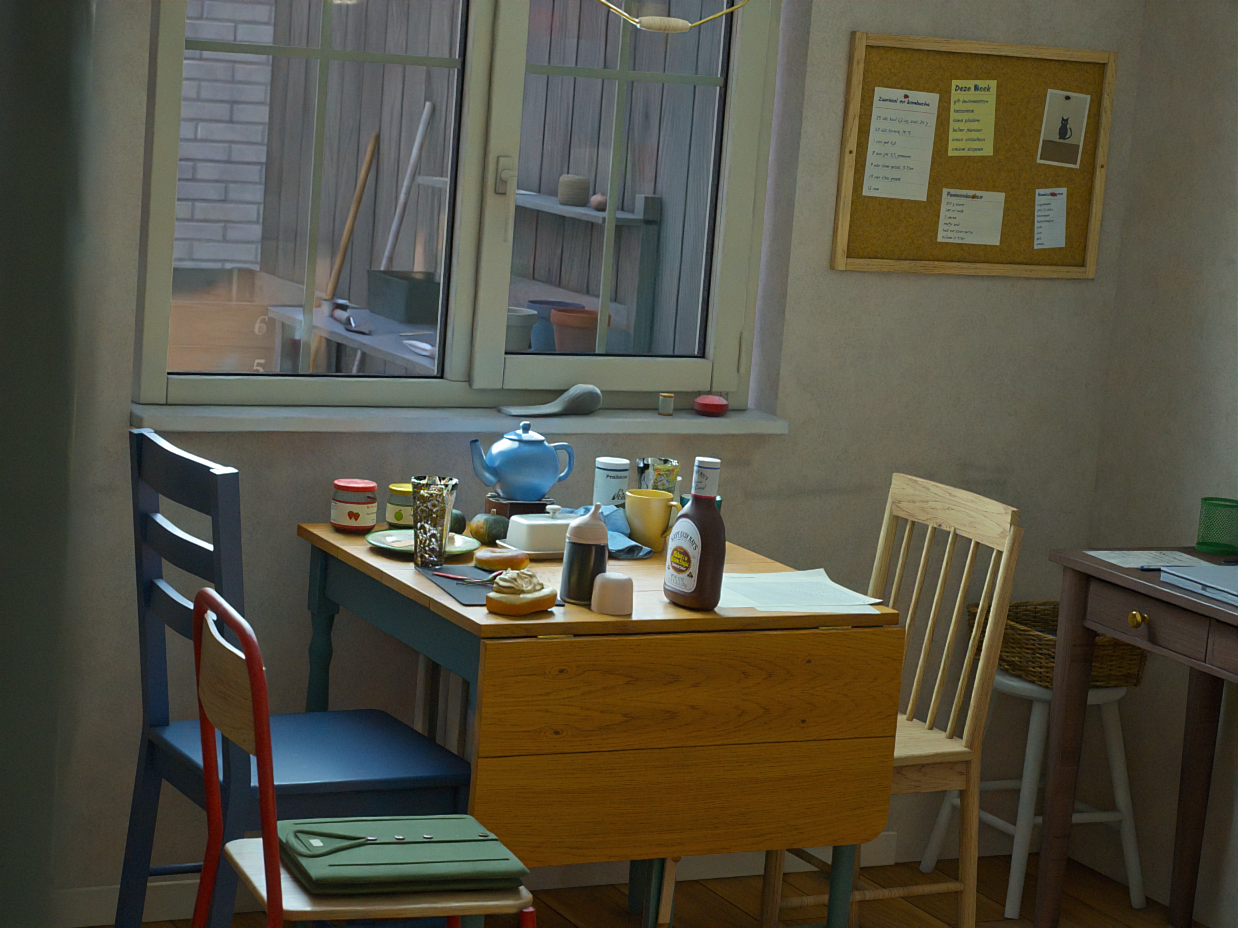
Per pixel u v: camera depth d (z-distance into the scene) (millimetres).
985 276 5723
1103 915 5629
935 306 5682
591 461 5394
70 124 404
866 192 5550
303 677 5204
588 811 4428
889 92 5534
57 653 416
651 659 4432
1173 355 5704
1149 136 5773
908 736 5055
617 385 5428
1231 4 5546
